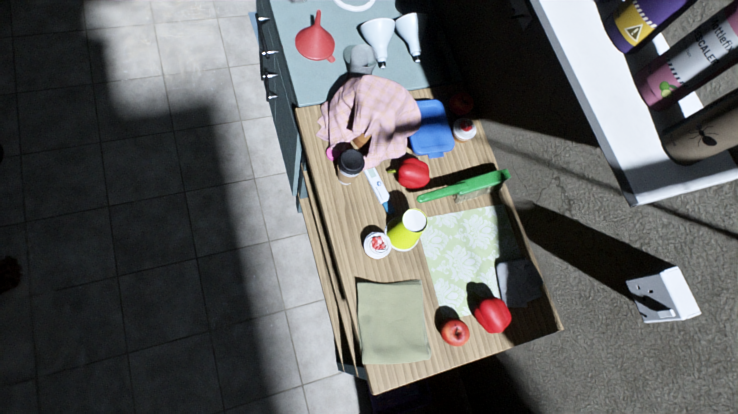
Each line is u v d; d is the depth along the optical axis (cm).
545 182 102.9
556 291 107.6
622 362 91.7
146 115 188.2
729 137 53.3
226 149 189.8
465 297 103.8
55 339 154.2
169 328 162.2
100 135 181.5
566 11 66.5
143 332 160.1
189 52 202.3
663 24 59.6
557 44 64.7
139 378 155.0
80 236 167.0
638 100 63.1
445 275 104.7
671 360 80.1
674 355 79.3
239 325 167.1
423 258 105.2
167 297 165.6
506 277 104.9
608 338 94.1
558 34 64.5
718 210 66.4
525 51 99.9
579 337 103.0
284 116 149.1
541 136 100.8
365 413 165.1
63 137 178.3
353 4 127.2
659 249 77.6
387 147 105.7
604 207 87.5
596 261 92.7
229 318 167.2
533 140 103.8
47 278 160.1
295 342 168.9
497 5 105.9
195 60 201.5
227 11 213.8
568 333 106.6
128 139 183.1
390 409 164.7
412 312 99.6
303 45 116.3
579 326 102.2
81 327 156.9
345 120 105.4
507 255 109.6
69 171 174.3
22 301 156.1
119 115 185.9
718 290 69.0
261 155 192.0
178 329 162.6
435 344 98.8
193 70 199.6
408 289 101.2
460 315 102.1
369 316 97.4
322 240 136.2
